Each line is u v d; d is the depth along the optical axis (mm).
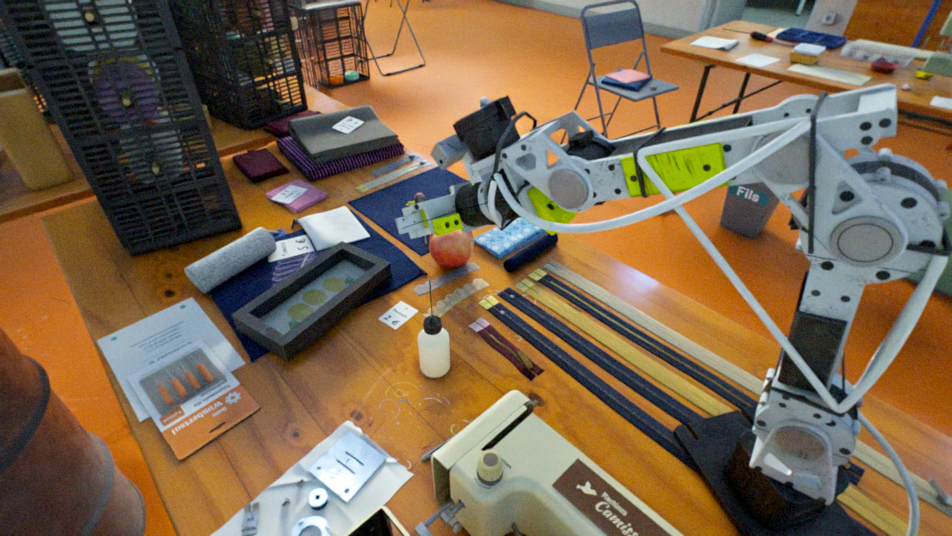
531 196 540
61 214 1081
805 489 514
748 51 2064
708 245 430
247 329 772
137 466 1437
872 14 3691
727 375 738
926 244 351
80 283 901
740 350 777
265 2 1318
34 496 964
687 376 737
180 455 633
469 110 3572
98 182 863
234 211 1006
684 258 2212
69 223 1054
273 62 1402
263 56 1366
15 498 929
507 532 552
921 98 1640
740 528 557
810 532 552
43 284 2068
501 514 513
